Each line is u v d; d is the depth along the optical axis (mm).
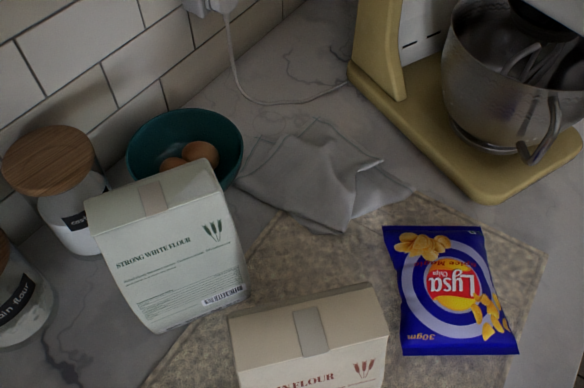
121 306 528
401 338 482
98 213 374
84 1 483
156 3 569
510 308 532
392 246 541
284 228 589
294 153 644
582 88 600
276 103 720
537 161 515
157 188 386
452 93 572
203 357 493
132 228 375
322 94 735
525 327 524
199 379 480
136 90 611
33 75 477
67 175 446
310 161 627
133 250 388
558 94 487
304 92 743
